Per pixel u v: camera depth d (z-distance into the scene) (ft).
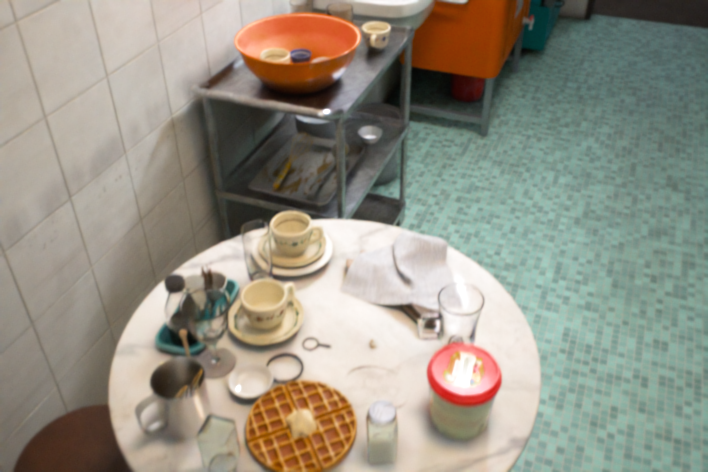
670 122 11.141
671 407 6.790
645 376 7.095
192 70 6.208
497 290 4.520
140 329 4.282
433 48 10.286
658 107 11.535
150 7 5.477
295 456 3.511
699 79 12.320
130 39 5.336
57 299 5.215
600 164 10.202
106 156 5.373
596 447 6.446
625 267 8.412
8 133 4.436
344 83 6.369
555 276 8.299
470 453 3.569
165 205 6.276
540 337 7.532
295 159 7.223
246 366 3.964
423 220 9.191
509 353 4.096
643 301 7.949
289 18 6.660
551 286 8.163
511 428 3.686
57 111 4.792
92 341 5.715
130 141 5.607
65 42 4.721
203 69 6.370
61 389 5.478
